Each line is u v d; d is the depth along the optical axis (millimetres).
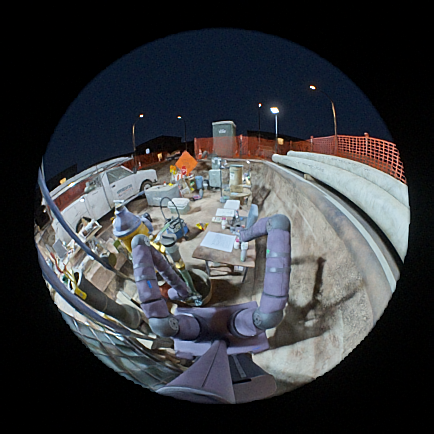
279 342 438
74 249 584
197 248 1114
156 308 239
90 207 1818
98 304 222
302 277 764
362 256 215
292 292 772
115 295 941
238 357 178
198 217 3049
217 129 4949
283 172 1959
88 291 195
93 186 1865
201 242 1190
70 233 209
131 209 3682
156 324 198
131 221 665
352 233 353
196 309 428
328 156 1162
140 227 731
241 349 231
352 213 533
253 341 262
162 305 263
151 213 3330
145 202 4190
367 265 155
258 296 1158
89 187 1705
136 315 525
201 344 258
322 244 665
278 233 344
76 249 628
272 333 586
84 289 168
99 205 2192
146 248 382
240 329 284
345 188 587
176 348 215
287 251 312
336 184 732
